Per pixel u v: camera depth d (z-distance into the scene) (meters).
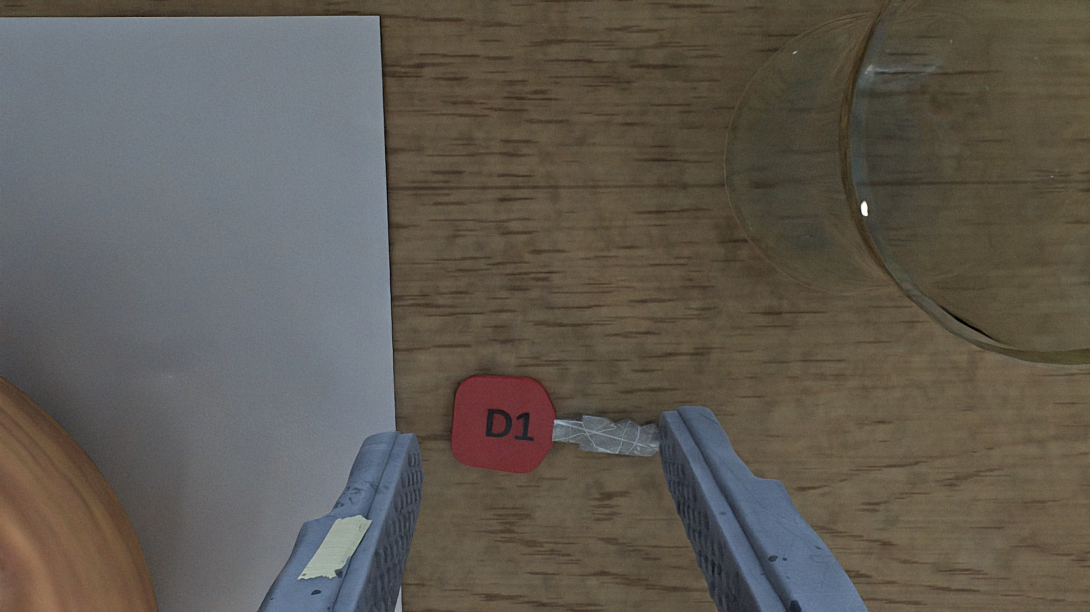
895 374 0.169
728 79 0.160
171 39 0.158
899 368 0.169
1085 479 0.172
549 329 0.168
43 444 0.130
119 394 0.169
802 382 0.169
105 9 0.158
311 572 0.106
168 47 0.158
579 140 0.162
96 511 0.133
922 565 0.175
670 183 0.163
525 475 0.172
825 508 0.173
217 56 0.158
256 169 0.162
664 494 0.173
